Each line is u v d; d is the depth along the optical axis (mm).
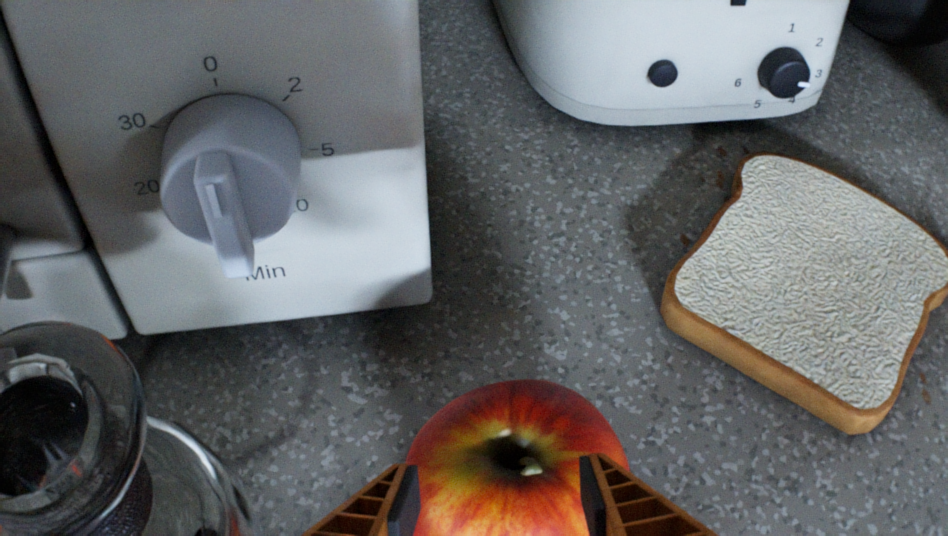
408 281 283
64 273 252
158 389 286
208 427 277
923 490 258
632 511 133
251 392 287
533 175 361
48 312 264
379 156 239
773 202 332
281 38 203
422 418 282
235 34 199
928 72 428
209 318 281
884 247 316
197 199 210
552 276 324
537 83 384
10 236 230
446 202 349
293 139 220
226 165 195
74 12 183
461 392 289
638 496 142
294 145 220
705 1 325
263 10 196
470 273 324
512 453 217
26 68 192
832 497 259
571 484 203
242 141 202
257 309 281
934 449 269
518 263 328
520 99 395
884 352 282
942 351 298
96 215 236
